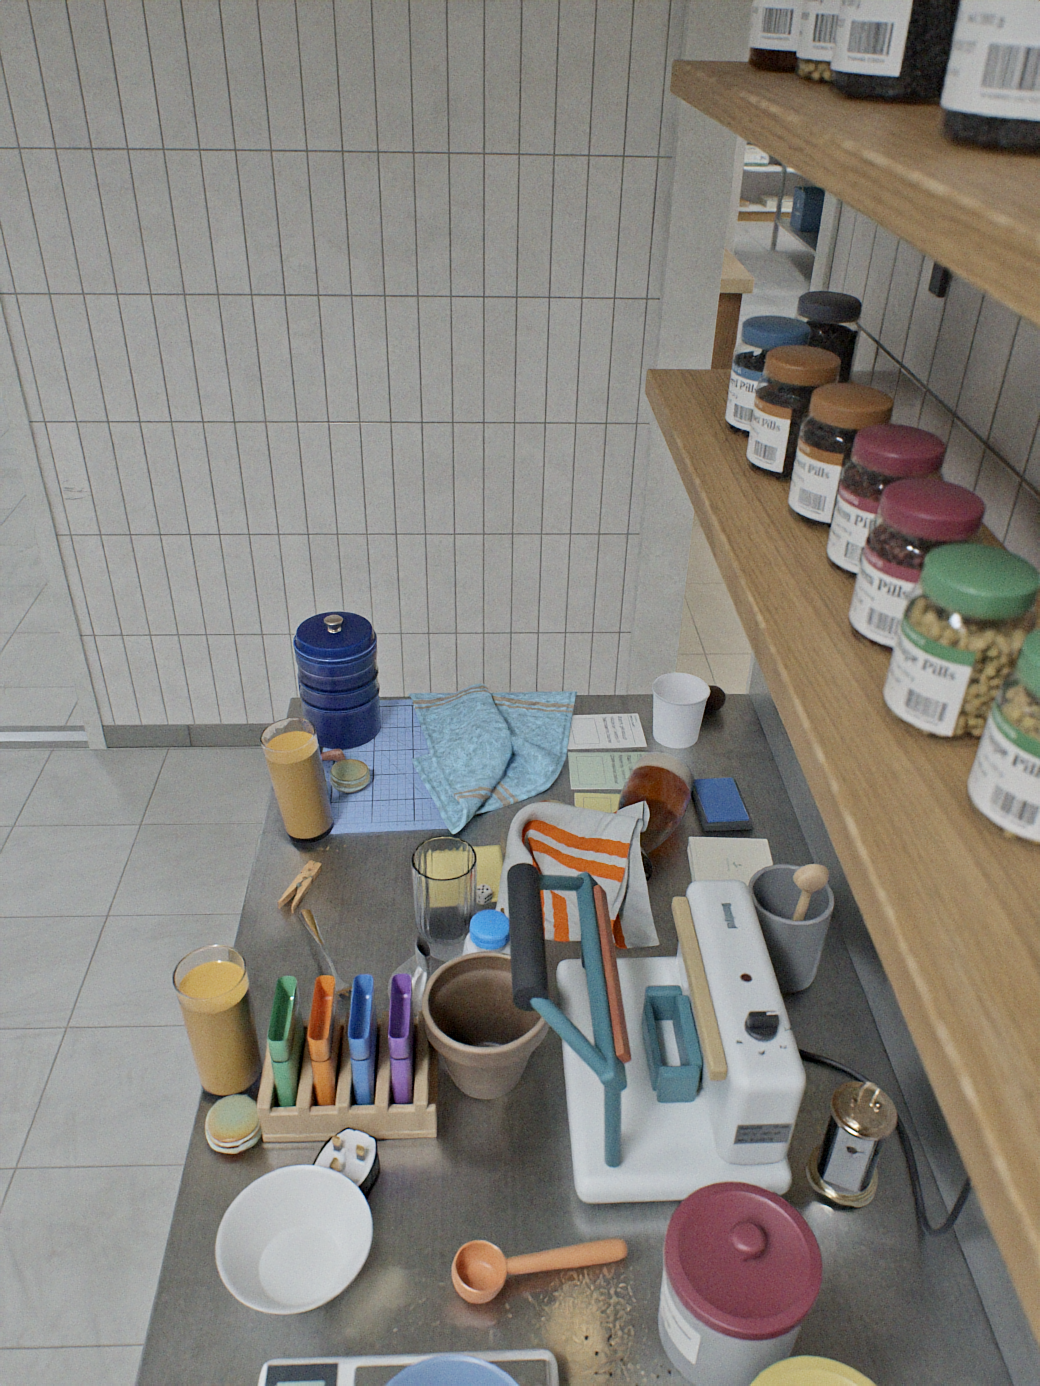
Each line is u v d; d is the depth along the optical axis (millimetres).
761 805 1333
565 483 2492
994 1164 401
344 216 2148
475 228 2173
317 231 2161
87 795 2681
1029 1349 764
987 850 541
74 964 2234
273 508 2491
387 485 2473
